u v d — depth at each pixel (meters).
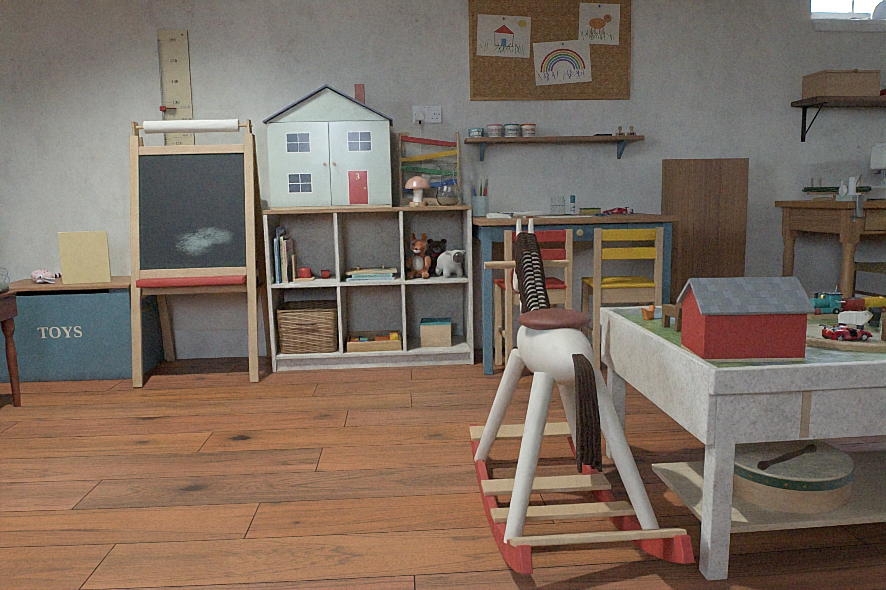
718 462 1.323
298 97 3.297
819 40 3.425
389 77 3.312
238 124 3.010
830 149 3.513
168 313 3.410
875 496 1.466
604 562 1.446
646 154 3.453
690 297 1.486
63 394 2.814
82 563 1.475
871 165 3.283
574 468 1.952
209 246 2.959
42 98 3.216
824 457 1.496
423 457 2.062
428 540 1.559
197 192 2.968
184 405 2.635
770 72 3.432
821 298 1.861
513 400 2.617
